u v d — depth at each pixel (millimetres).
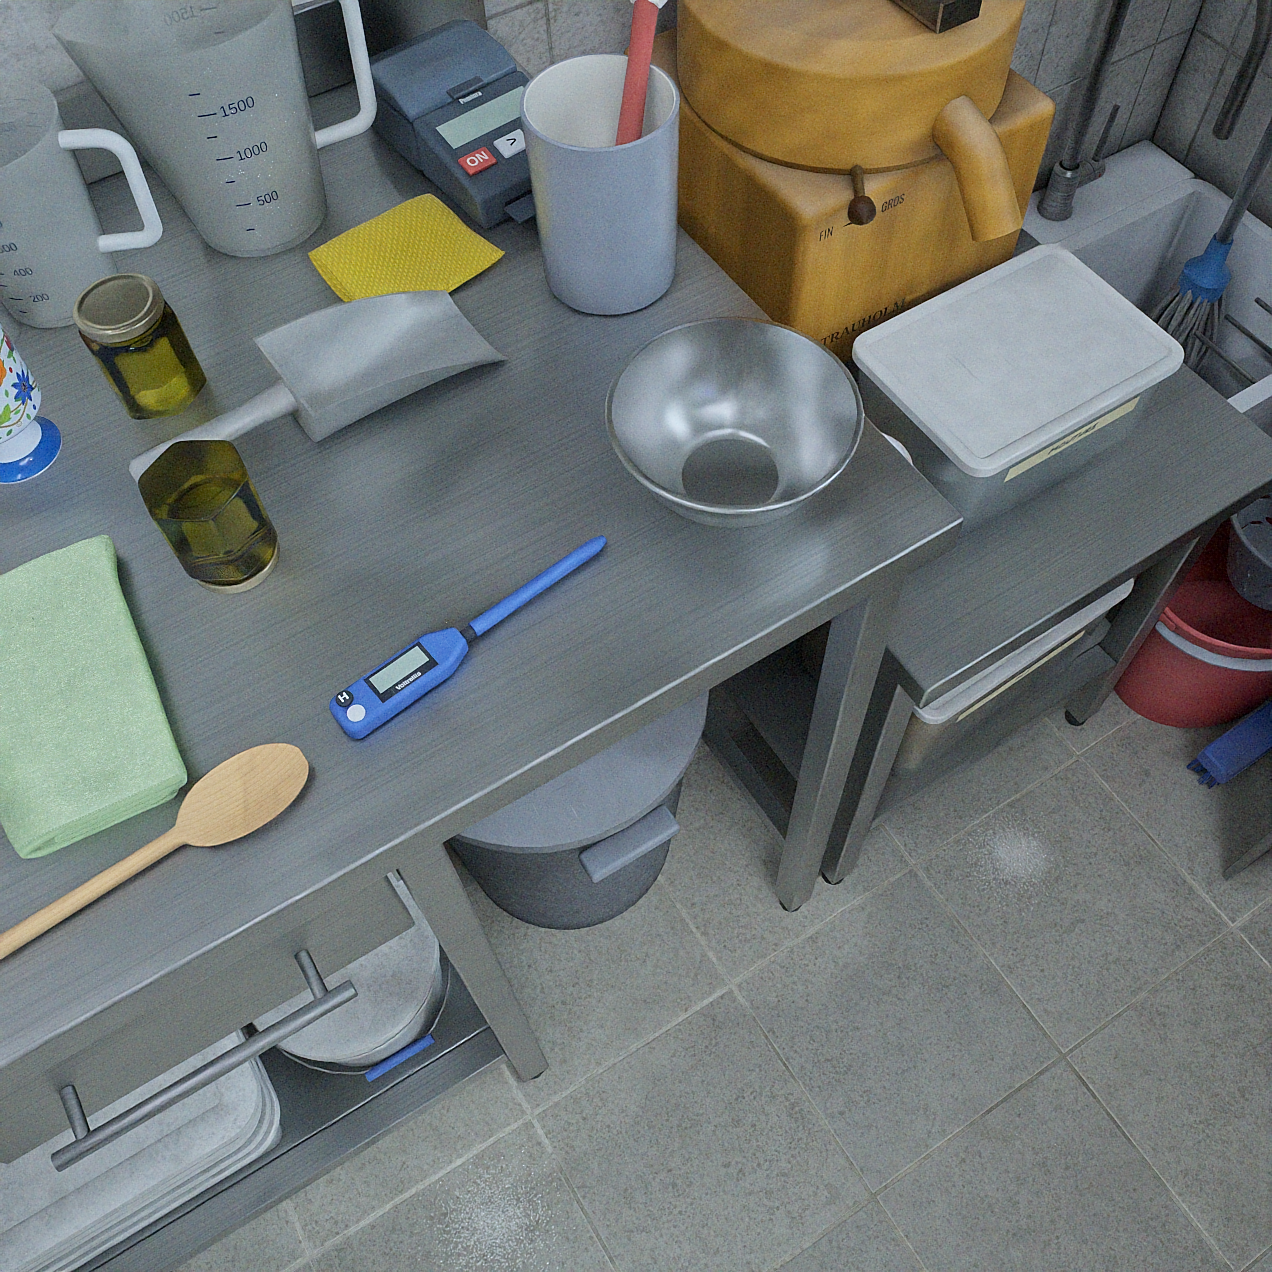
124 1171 1039
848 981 1531
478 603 774
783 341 798
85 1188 1032
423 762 716
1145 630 1478
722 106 1038
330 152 1017
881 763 1258
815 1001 1519
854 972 1537
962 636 1075
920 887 1593
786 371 810
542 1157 1431
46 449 843
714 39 995
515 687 741
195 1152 1046
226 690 745
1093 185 1835
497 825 1197
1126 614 1469
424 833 701
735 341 808
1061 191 1755
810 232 1035
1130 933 1552
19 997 648
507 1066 1488
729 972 1541
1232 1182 1393
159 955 659
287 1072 1298
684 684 747
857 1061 1479
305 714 735
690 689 757
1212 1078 1455
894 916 1573
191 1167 1053
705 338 805
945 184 1088
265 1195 1233
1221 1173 1398
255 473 835
